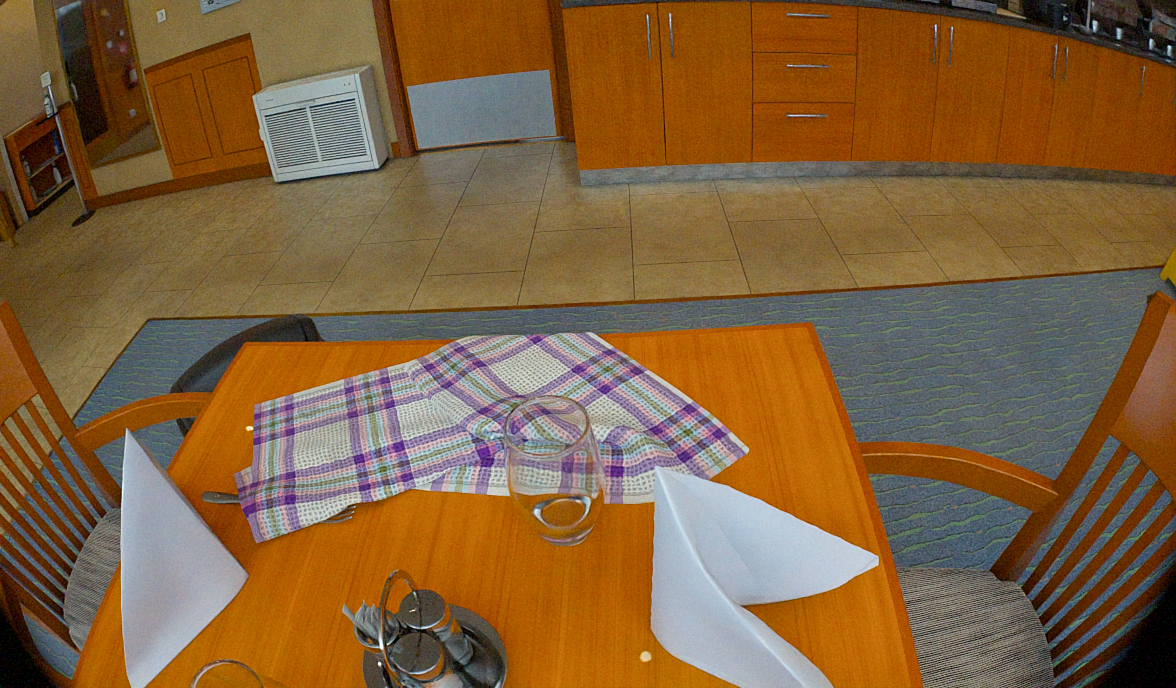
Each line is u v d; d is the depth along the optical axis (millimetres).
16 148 3728
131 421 820
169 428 1681
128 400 1806
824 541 391
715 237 2408
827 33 2389
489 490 550
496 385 662
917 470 638
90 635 361
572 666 393
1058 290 1845
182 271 2642
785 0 2307
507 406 607
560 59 3200
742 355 684
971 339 1710
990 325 1750
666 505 307
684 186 2829
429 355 724
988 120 2508
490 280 2291
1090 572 463
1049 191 2550
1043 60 2279
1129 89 2239
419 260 2471
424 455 585
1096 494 483
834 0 2280
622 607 436
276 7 3044
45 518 1270
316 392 685
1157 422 408
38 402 1786
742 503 352
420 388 676
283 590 452
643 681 376
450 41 3226
